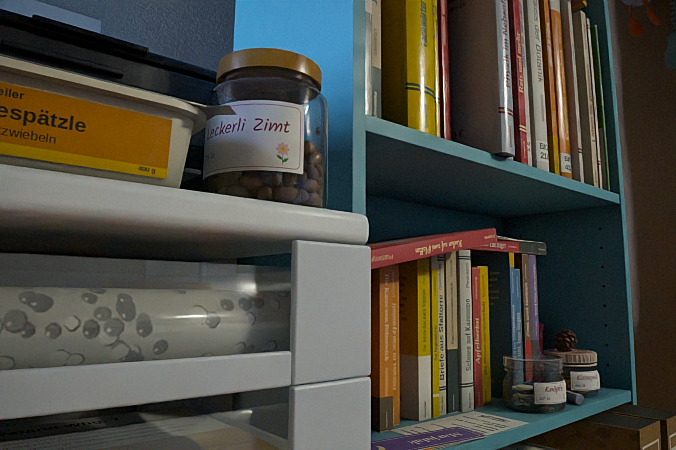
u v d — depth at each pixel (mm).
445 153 534
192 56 891
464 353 657
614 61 1436
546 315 900
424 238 602
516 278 750
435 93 553
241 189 314
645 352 1303
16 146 223
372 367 567
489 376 699
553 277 897
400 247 512
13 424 422
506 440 552
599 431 661
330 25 489
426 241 541
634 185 1365
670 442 673
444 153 534
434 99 545
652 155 1335
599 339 825
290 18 548
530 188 706
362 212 445
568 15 776
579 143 749
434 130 537
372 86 495
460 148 551
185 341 275
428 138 517
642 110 1365
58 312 237
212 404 540
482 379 680
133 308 261
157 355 269
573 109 757
